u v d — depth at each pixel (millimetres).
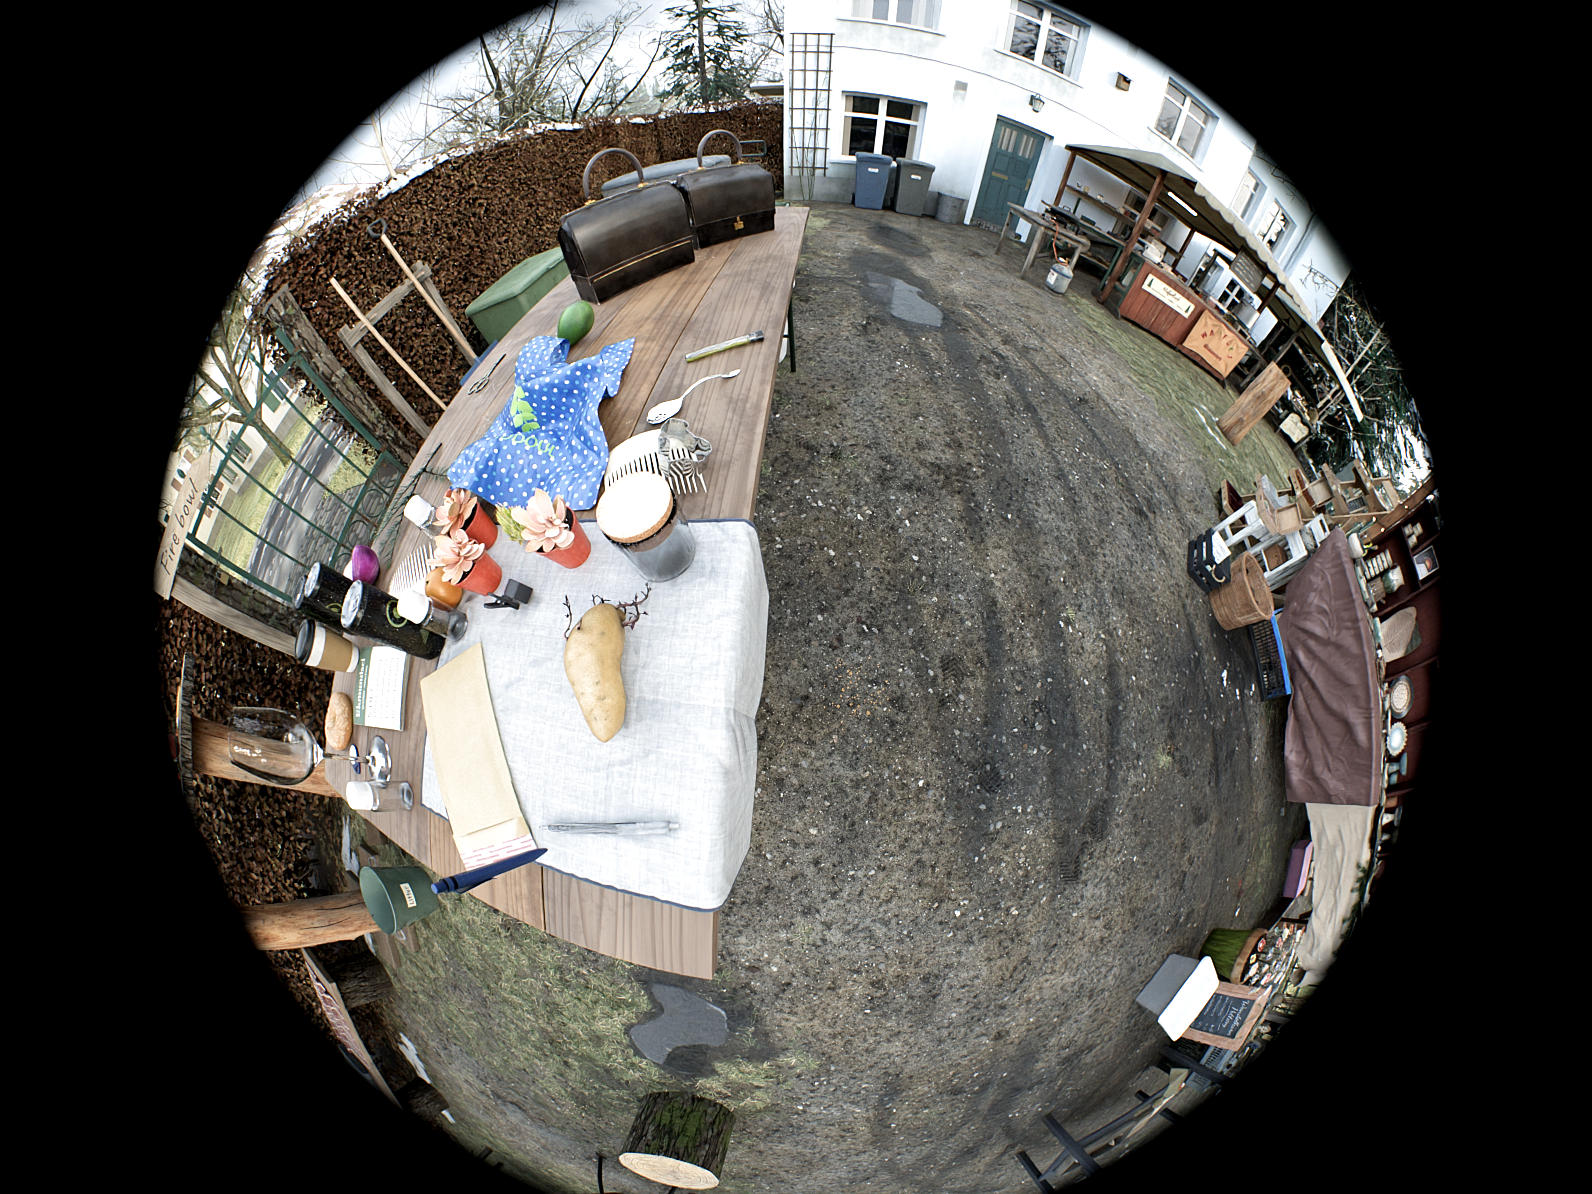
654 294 568
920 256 2382
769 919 796
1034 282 2458
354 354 615
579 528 313
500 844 231
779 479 1309
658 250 550
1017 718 1010
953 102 1511
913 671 1066
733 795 293
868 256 2282
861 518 1254
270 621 464
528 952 661
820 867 859
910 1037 605
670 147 2439
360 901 437
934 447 1393
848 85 1535
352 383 728
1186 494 1436
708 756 274
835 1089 504
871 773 959
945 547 1221
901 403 1489
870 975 719
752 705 430
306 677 688
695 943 218
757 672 428
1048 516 1291
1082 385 1707
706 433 403
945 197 2844
